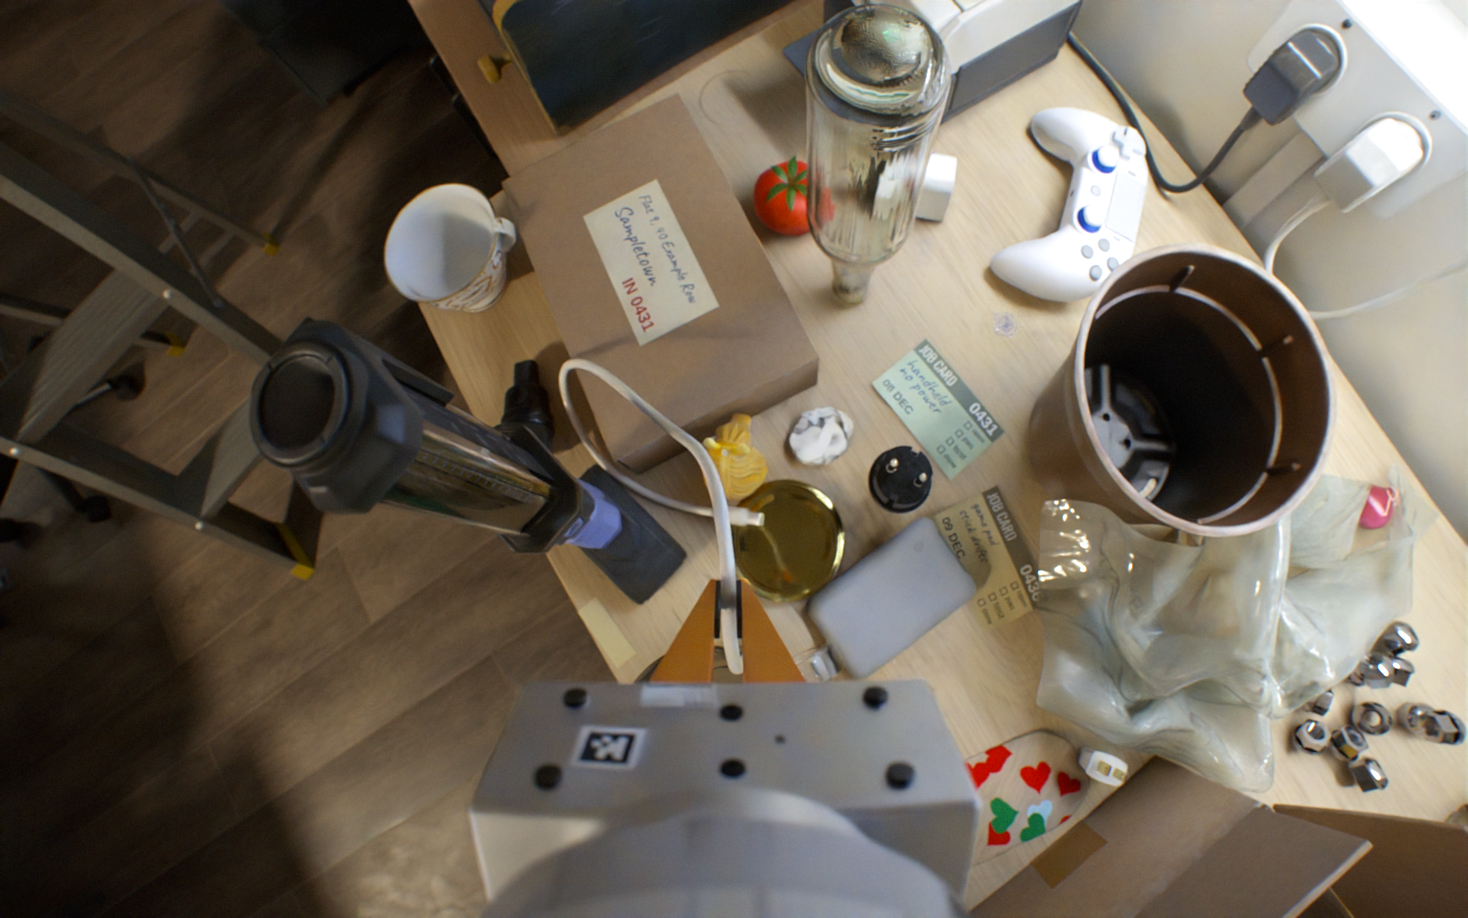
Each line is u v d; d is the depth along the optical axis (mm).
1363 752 449
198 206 1279
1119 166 486
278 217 1597
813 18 581
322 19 1379
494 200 576
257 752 1385
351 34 1451
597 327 482
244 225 1461
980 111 554
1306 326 348
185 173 1653
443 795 1341
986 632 488
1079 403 353
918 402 518
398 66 1639
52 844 1389
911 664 490
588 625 512
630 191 497
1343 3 339
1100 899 367
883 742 147
